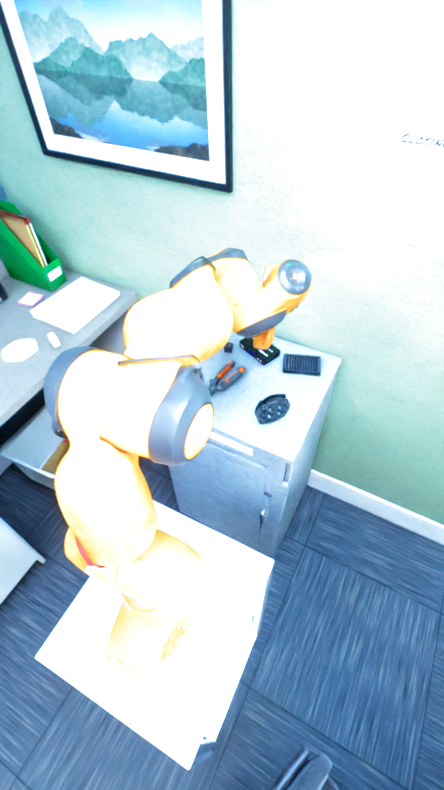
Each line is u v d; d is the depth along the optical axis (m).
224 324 0.563
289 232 1.174
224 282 0.759
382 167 0.947
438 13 0.735
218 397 1.293
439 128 0.846
